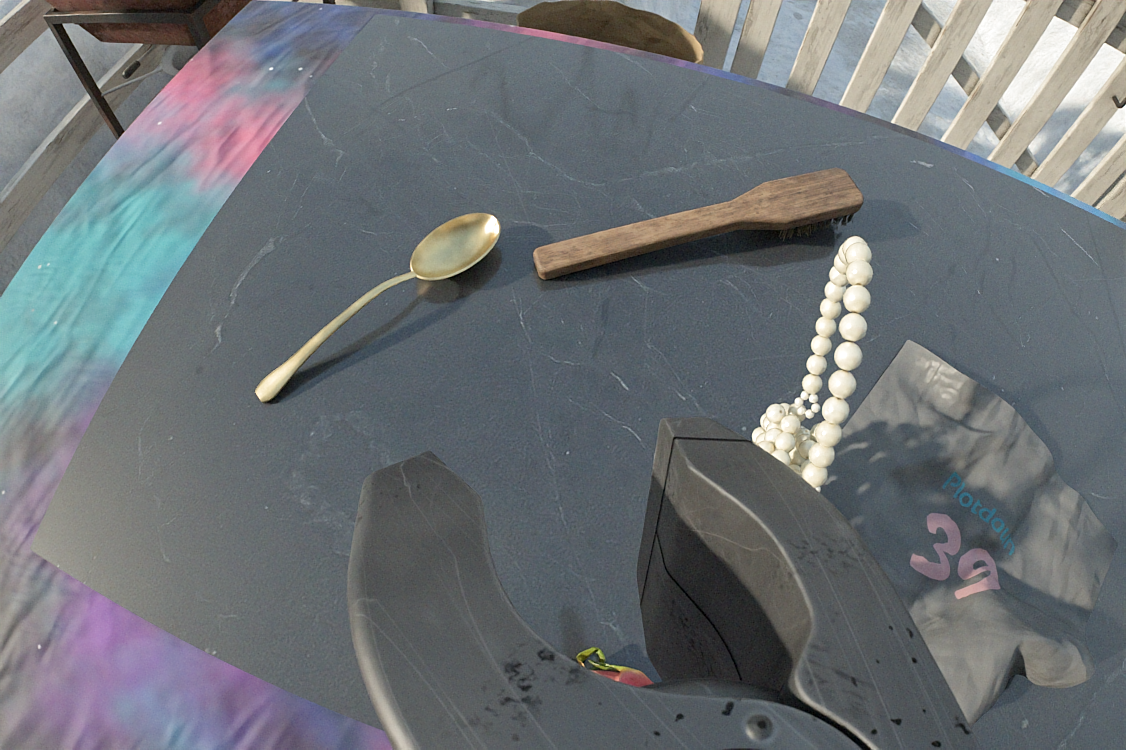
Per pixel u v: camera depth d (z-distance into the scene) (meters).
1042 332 0.495
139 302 0.472
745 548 0.107
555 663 0.076
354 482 0.407
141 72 1.369
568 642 0.365
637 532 0.400
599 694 0.072
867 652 0.076
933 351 0.477
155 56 1.396
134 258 0.494
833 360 0.468
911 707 0.067
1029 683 0.346
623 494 0.412
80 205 0.526
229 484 0.401
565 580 0.383
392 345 0.459
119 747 0.309
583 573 0.386
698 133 0.586
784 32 1.919
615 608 0.376
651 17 1.156
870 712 0.068
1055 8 0.883
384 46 0.642
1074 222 0.575
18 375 0.432
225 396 0.432
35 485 0.389
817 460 0.260
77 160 1.350
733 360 0.464
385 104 0.591
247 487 0.401
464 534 0.101
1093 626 0.363
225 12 0.957
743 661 0.109
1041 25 0.928
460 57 0.632
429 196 0.530
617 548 0.395
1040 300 0.513
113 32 0.948
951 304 0.503
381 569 0.093
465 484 0.116
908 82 1.841
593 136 0.575
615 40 1.237
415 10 1.400
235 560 0.376
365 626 0.082
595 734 0.067
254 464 0.409
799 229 0.516
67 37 0.949
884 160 0.589
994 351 0.481
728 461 0.122
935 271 0.520
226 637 0.351
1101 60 1.451
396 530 0.103
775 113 0.611
